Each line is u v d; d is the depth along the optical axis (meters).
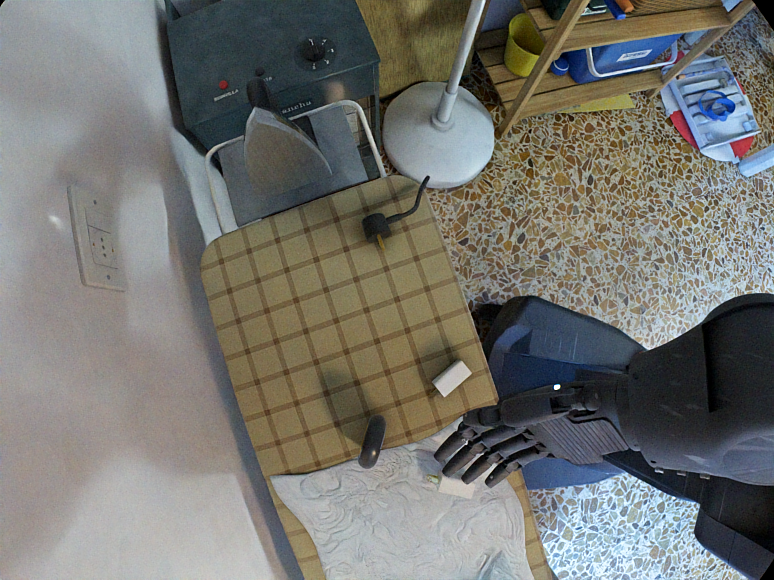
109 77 0.525
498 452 0.341
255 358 0.557
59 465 0.264
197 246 0.728
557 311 1.062
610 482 1.380
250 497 0.586
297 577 0.625
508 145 1.498
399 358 0.557
